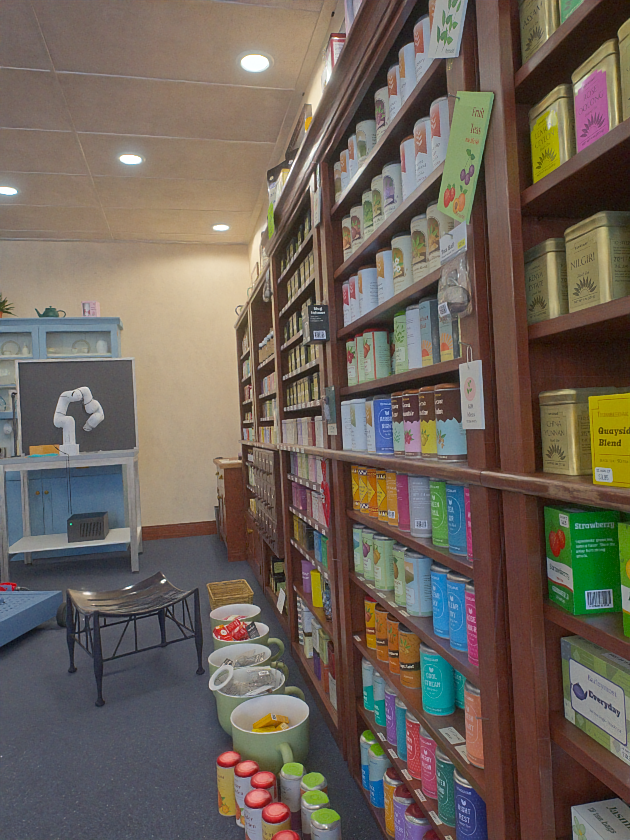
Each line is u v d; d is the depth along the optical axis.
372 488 1.515
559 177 0.705
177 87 3.130
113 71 2.966
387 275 1.358
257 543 3.861
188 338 5.721
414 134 1.140
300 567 2.654
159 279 5.671
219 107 3.346
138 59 2.880
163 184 4.350
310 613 2.409
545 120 0.743
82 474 5.053
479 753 1.025
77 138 3.600
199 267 5.758
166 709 2.169
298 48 2.857
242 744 1.642
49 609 3.091
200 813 1.571
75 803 1.641
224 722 1.873
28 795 1.689
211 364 5.765
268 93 3.230
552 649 0.817
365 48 1.242
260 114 3.443
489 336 0.875
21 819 1.584
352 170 1.538
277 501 2.757
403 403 1.193
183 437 5.691
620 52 0.616
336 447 1.691
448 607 1.103
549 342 0.818
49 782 1.748
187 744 1.919
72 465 4.192
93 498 5.077
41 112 3.302
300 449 2.089
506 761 0.865
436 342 1.124
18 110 3.270
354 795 1.613
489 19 0.797
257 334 3.589
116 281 5.582
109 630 3.076
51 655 2.765
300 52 2.889
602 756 0.700
